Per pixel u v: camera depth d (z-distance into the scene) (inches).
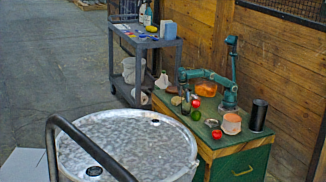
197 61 140.40
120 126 66.45
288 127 100.23
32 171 103.66
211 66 130.29
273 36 100.26
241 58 114.86
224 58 122.09
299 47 92.28
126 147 60.13
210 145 82.76
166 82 132.32
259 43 105.99
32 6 315.30
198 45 137.97
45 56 196.30
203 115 96.34
